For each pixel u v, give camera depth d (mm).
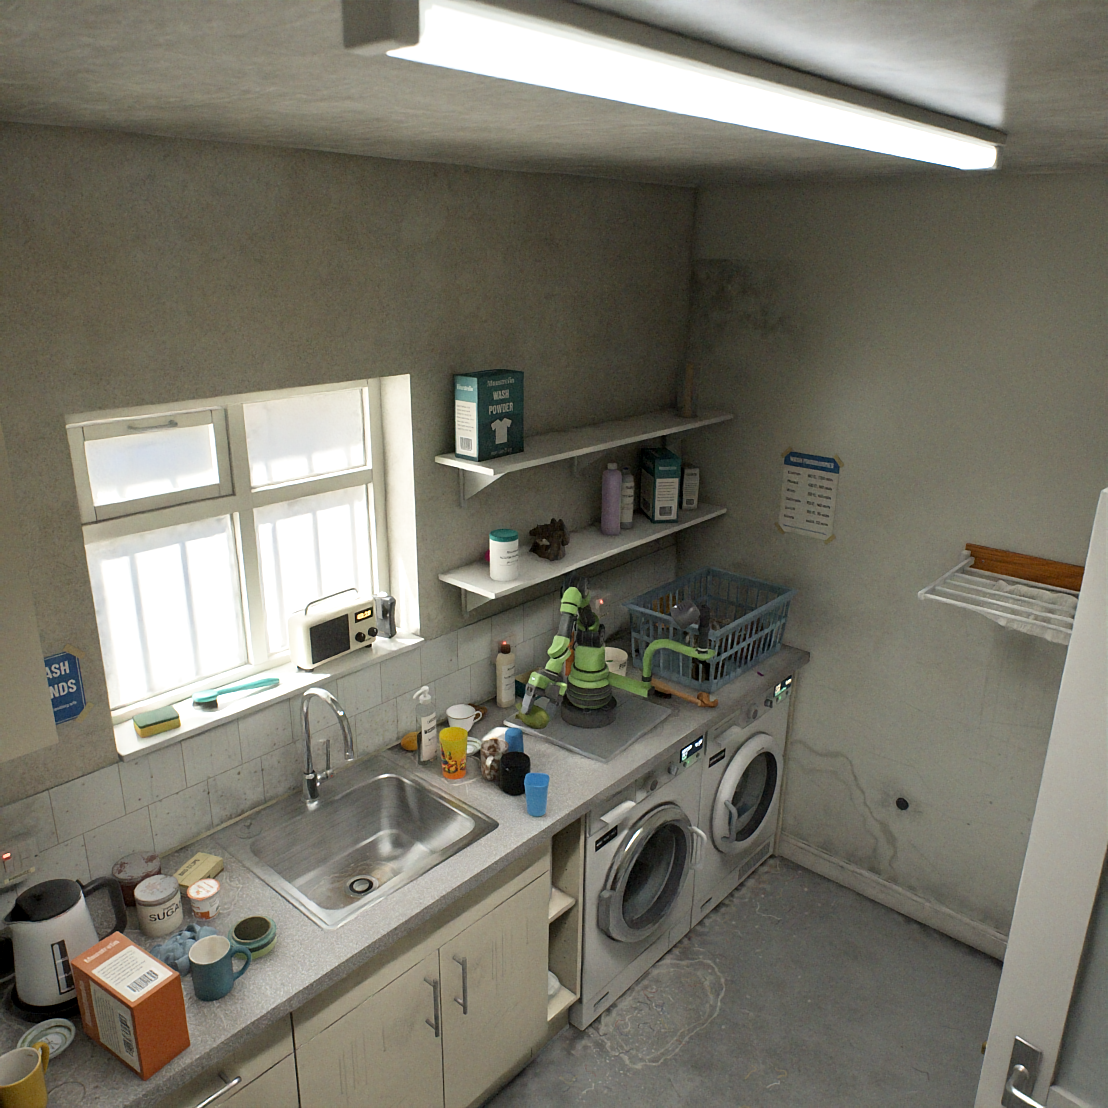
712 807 3195
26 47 1071
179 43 1040
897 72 1160
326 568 2621
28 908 1733
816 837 3566
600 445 2798
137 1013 1586
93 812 2076
